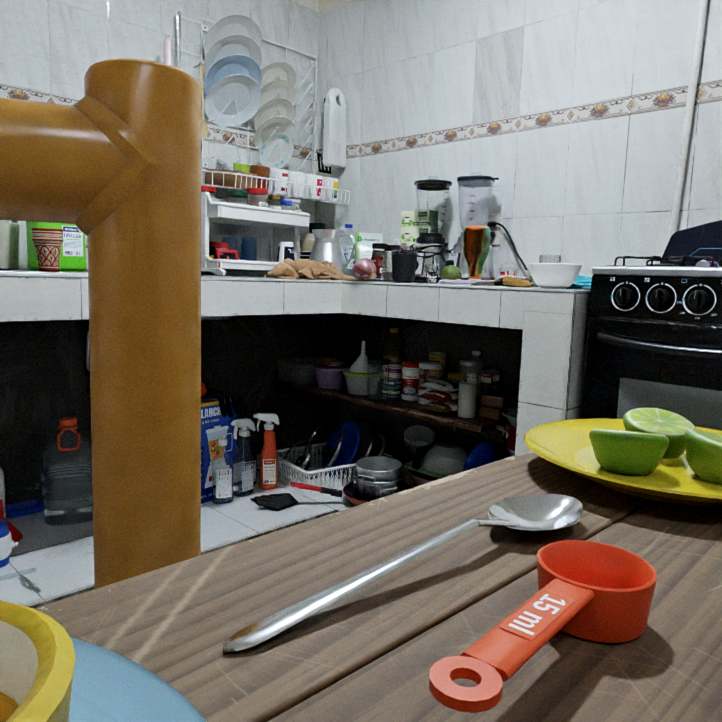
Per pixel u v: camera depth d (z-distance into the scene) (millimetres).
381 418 2851
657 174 1938
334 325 3030
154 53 2385
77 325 2302
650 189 1955
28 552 1883
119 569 463
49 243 1723
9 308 1476
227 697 178
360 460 2397
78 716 147
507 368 2365
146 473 455
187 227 454
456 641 208
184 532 479
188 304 462
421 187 2440
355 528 299
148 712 145
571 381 1635
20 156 402
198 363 482
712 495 306
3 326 2134
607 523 316
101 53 2252
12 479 2209
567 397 1629
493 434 2430
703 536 302
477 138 2387
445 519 313
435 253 2345
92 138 418
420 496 345
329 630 212
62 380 2288
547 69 2168
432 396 2300
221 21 2414
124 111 423
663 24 1895
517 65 2247
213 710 172
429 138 2547
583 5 2063
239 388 2824
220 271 2278
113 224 433
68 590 1670
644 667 197
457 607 231
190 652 198
